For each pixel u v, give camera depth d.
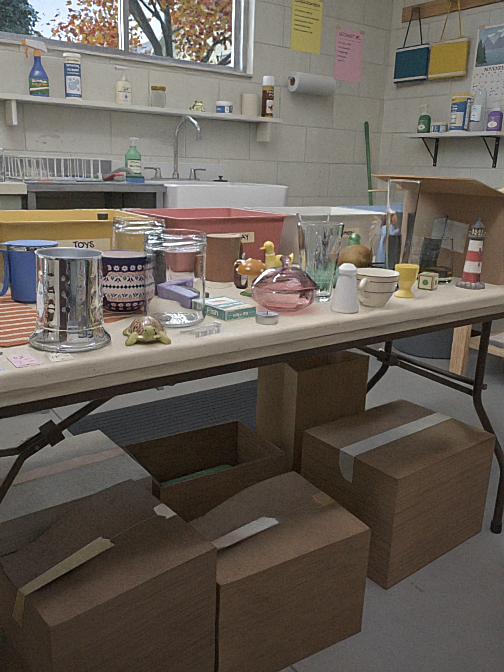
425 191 1.493
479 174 3.358
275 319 0.962
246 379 2.857
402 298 1.195
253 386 2.754
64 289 0.773
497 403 2.666
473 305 1.226
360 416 1.716
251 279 1.166
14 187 2.082
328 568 1.214
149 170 3.002
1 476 1.365
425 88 3.576
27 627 0.954
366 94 3.737
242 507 1.350
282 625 1.182
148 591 0.963
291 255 1.446
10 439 2.166
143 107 2.794
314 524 1.259
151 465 1.725
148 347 0.822
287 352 0.966
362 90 3.710
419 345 3.266
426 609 1.395
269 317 0.955
